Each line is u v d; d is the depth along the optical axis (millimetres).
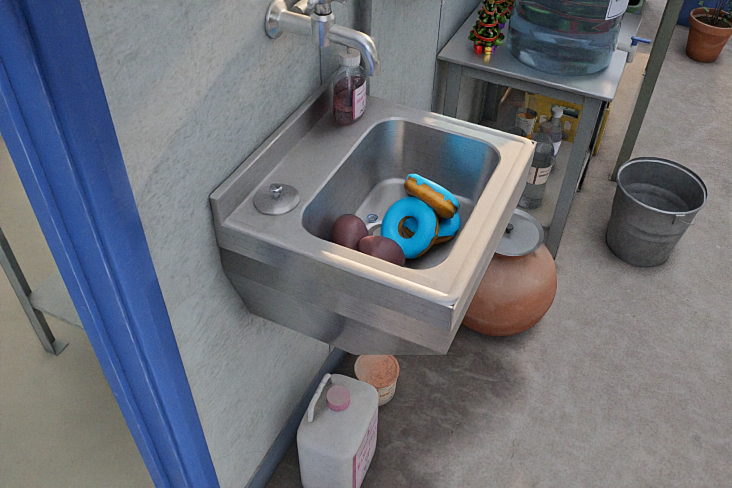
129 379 931
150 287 819
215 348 1064
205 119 842
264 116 978
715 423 1619
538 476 1514
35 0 539
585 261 2022
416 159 1168
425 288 851
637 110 2107
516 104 1875
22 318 1816
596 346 1788
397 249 1004
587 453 1558
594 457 1550
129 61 683
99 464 1511
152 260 831
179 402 978
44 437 1556
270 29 904
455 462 1537
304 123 1073
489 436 1588
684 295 1927
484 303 1653
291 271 928
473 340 1797
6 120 627
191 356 1000
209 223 930
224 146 903
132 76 694
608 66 1648
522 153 1064
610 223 2030
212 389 1100
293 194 971
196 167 857
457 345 1783
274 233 921
